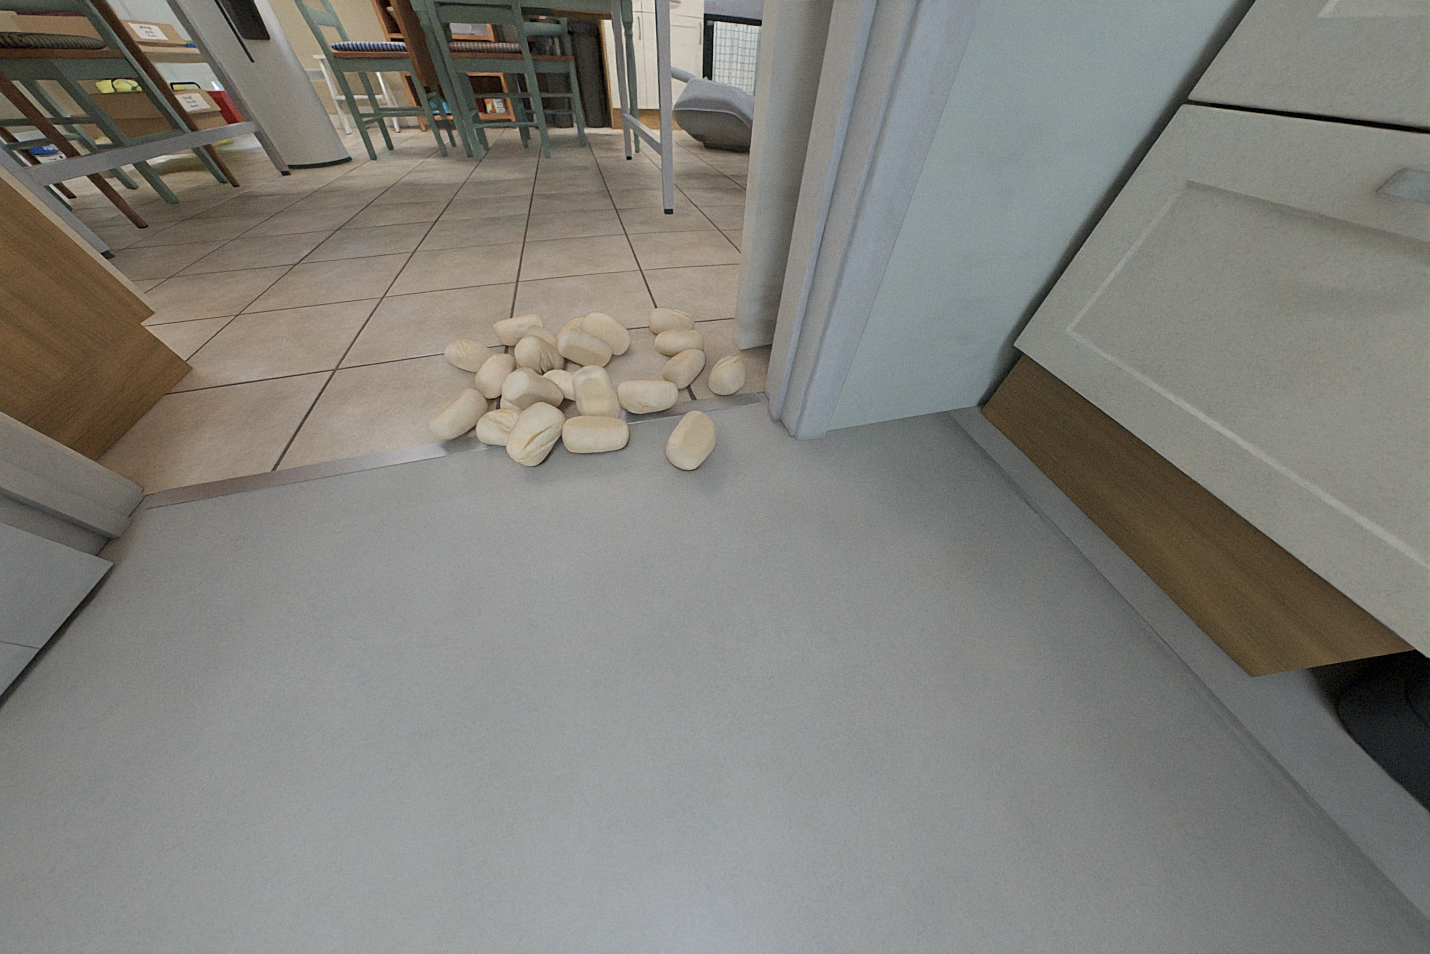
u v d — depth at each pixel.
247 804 0.274
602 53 2.771
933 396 0.625
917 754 0.331
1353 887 0.270
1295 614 0.344
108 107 1.506
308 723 0.314
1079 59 0.291
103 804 0.264
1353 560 0.282
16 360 0.421
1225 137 0.303
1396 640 0.289
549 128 2.991
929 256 0.410
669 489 0.518
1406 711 0.311
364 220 1.237
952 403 0.659
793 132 0.482
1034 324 0.506
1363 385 0.266
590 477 0.524
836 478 0.548
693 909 0.259
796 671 0.376
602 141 2.560
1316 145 0.260
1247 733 0.346
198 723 0.305
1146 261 0.379
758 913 0.259
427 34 1.640
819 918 0.258
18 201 0.440
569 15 2.003
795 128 0.479
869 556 0.467
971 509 0.525
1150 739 0.342
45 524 0.362
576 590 0.418
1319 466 0.295
